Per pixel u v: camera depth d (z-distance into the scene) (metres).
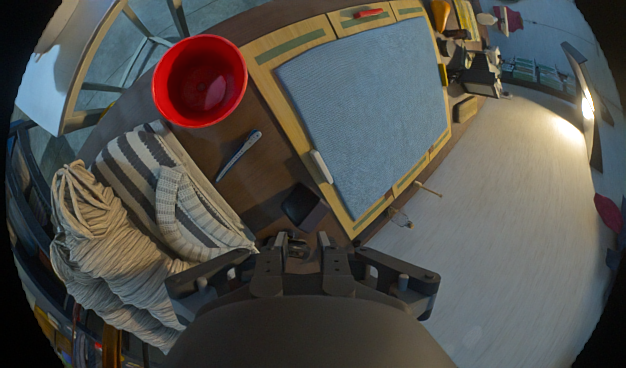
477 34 0.548
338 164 0.400
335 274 0.077
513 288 0.277
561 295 0.138
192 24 0.768
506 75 0.913
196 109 0.235
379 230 0.591
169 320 0.131
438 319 0.350
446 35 0.449
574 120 0.343
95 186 0.092
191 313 0.056
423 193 0.669
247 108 0.281
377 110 0.400
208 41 0.152
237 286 0.099
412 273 0.081
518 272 0.295
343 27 0.293
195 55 0.176
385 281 0.092
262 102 0.289
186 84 0.214
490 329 0.246
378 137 0.430
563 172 0.327
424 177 0.625
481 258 0.397
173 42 0.760
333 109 0.347
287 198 0.374
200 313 0.051
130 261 0.111
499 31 0.925
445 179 0.661
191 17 0.740
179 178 0.172
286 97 0.301
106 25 0.093
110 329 0.203
